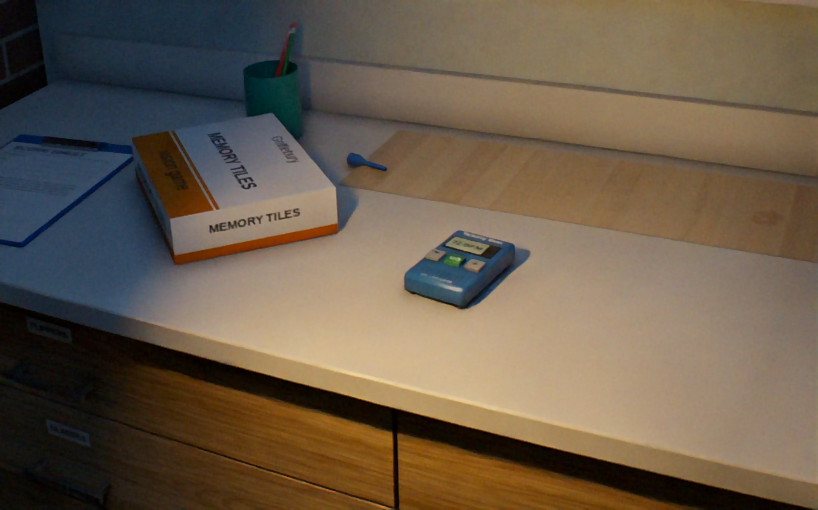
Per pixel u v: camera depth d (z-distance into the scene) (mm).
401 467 1132
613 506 1012
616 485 1002
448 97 1602
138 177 1529
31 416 1435
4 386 1441
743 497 935
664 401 985
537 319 1134
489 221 1343
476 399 1021
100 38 1915
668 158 1457
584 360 1059
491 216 1354
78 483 1436
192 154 1459
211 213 1301
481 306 1168
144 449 1337
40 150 1677
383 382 1064
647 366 1038
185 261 1315
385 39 1644
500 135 1580
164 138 1519
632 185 1391
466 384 1044
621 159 1468
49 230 1431
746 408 961
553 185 1413
